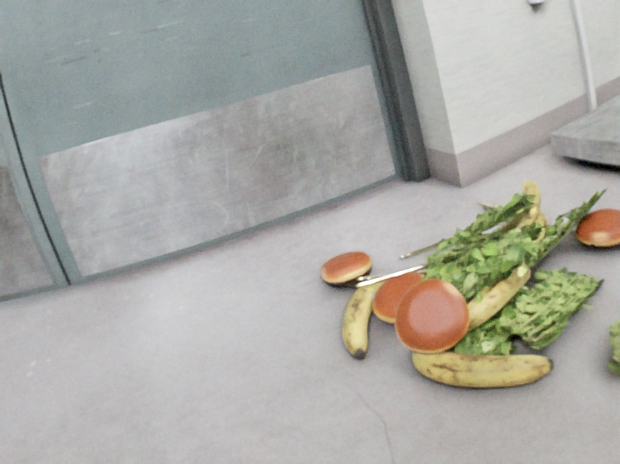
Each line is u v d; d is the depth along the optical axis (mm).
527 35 1093
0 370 479
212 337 594
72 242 813
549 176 914
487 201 889
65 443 340
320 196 1062
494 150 1042
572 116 1170
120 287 807
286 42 1033
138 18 893
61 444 336
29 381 461
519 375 366
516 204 630
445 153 1034
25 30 782
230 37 979
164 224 906
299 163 1042
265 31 1013
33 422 368
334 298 662
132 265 871
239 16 988
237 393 454
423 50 1011
